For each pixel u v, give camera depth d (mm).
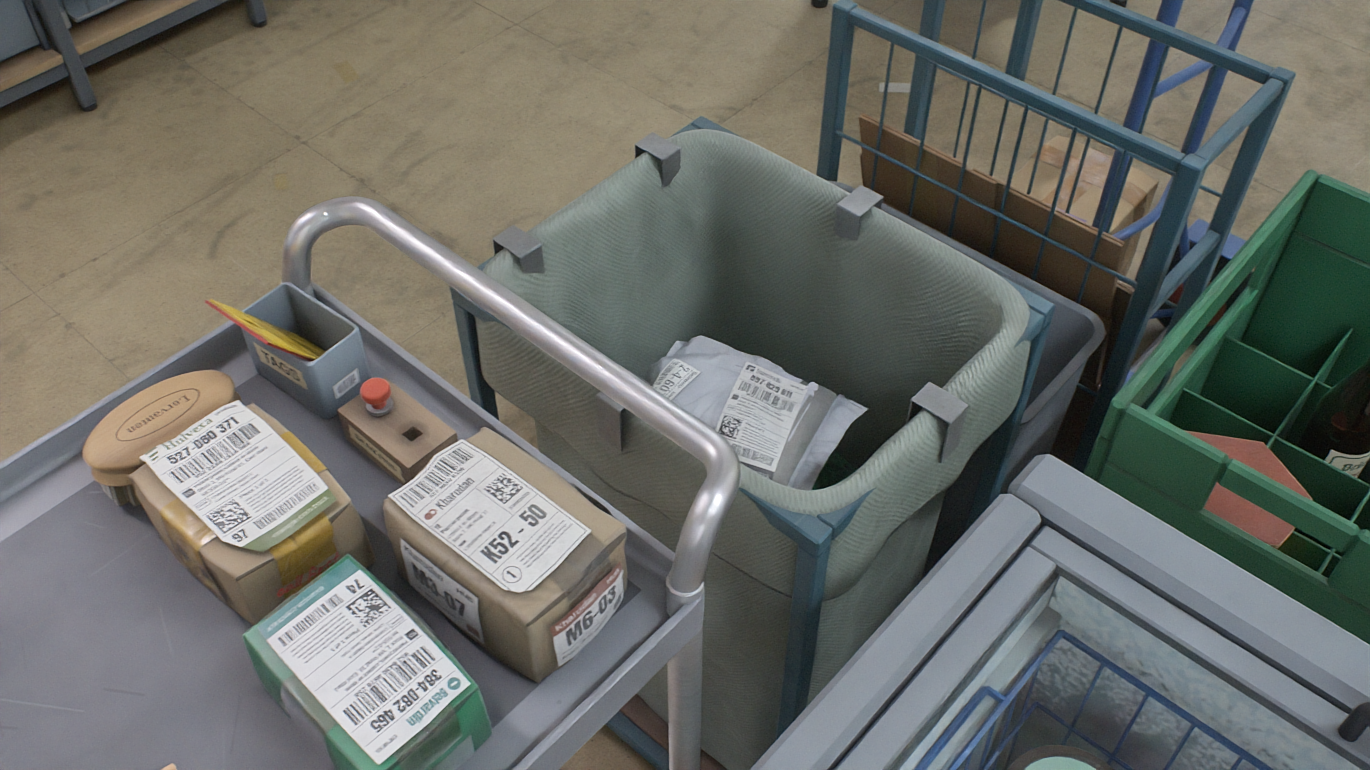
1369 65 2757
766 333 1428
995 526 859
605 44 2811
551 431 1269
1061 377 1364
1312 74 2734
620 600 806
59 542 861
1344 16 2890
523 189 2469
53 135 2586
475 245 2359
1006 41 2820
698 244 1393
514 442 895
